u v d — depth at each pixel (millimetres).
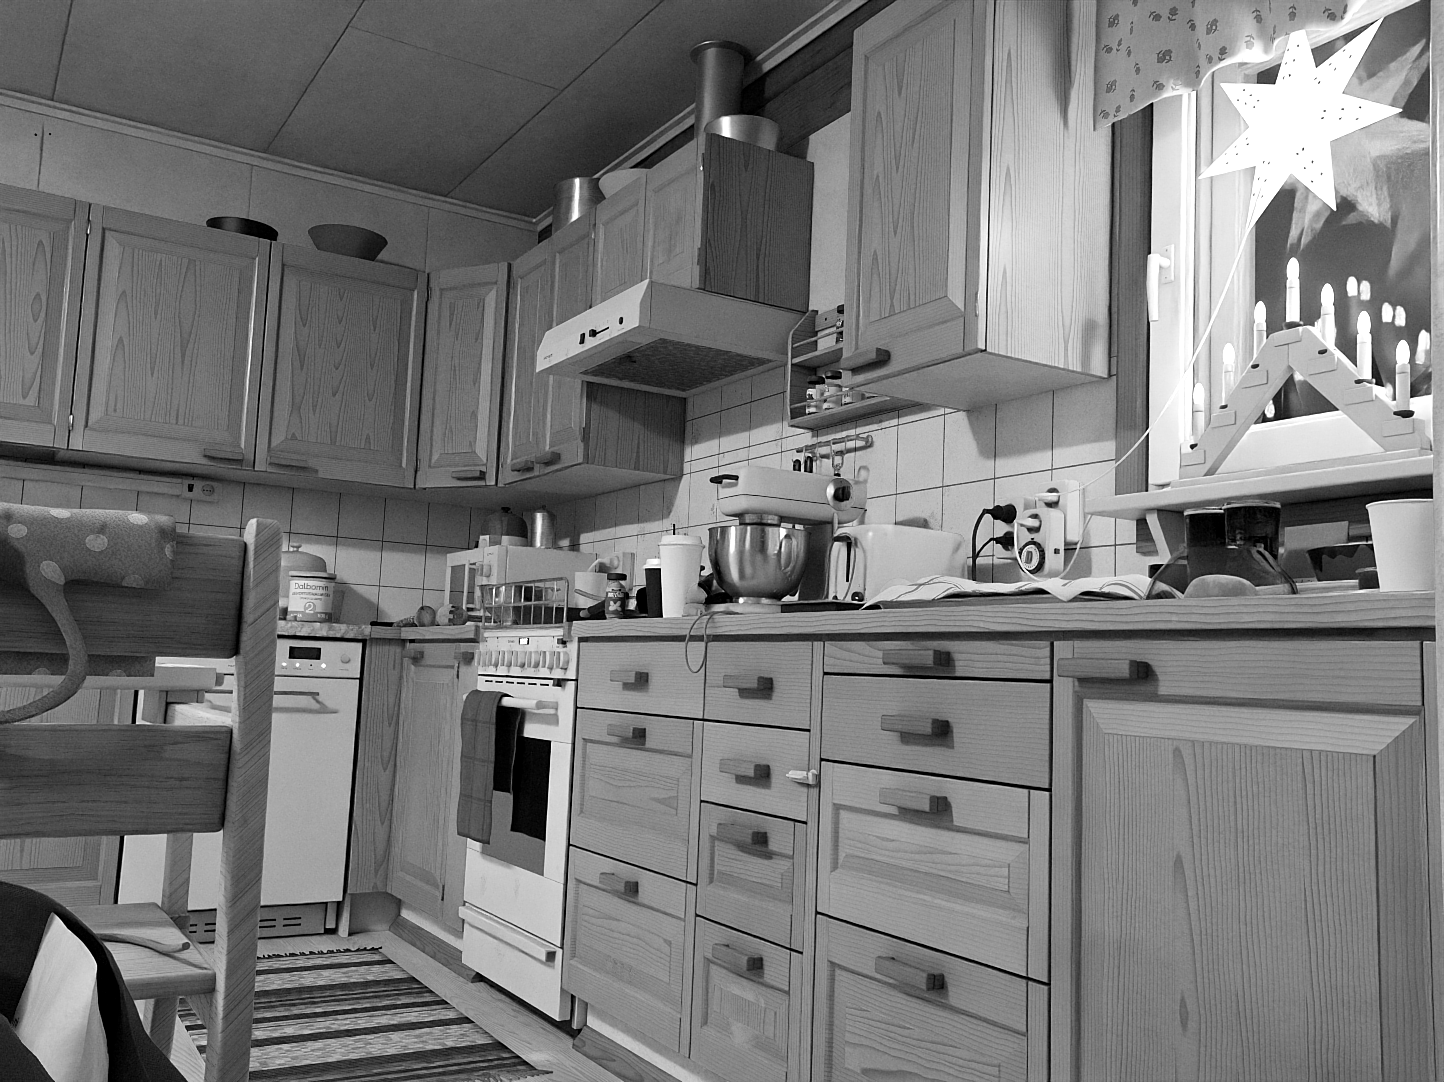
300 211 4349
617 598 2697
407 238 4535
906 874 1807
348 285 4118
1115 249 2342
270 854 3621
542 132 4004
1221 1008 1355
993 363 2248
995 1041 1635
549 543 4115
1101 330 2316
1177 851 1418
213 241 3910
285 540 4246
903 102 2401
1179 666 1435
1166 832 1432
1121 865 1481
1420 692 1205
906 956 1784
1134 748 1480
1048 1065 1553
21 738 906
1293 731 1317
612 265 3447
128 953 990
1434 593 1182
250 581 975
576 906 2704
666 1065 2441
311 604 3783
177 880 1170
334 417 4060
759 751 2146
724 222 3072
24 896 698
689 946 2285
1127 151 2320
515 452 3946
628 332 2999
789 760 2068
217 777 969
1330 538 1837
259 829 946
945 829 1752
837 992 1922
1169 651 1448
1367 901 1232
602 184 3656
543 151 4149
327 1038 2714
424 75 3660
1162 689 1452
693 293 3016
